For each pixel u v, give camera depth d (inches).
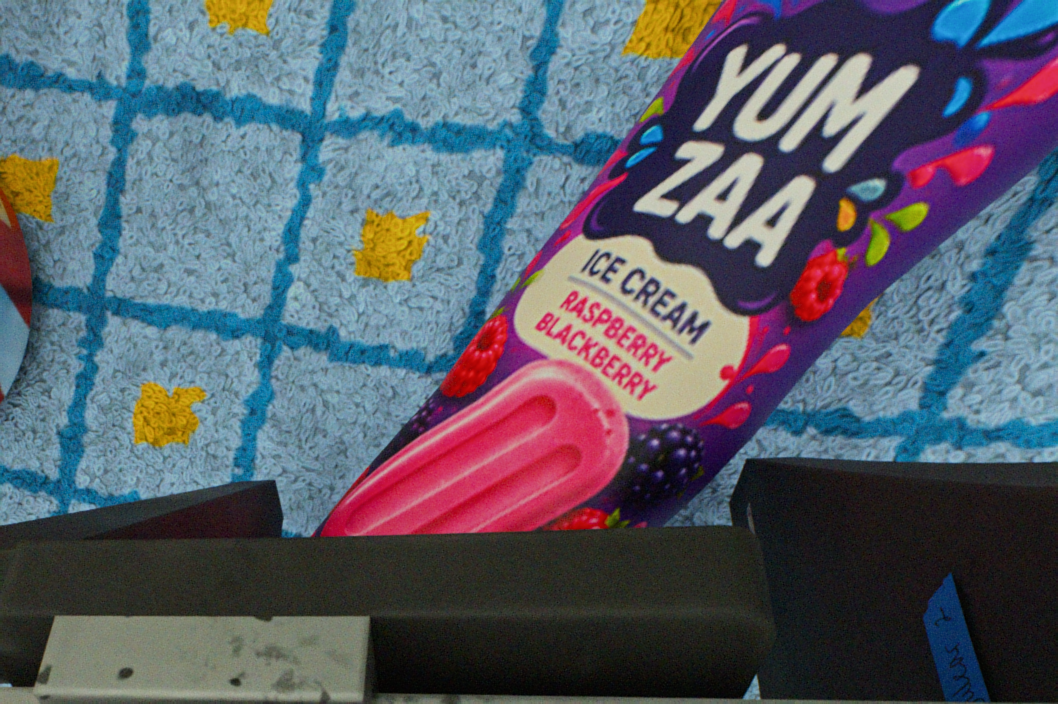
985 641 3.23
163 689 2.35
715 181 5.11
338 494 7.03
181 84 7.01
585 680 2.50
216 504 4.89
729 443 5.46
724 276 5.13
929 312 6.10
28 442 7.58
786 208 5.04
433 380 6.79
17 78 7.29
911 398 6.15
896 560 3.82
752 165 5.06
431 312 6.75
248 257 7.02
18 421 7.58
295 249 6.93
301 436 7.05
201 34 6.94
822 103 5.00
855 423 6.22
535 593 2.31
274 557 2.52
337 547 2.50
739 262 5.11
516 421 5.57
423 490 5.79
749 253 5.10
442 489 5.74
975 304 6.05
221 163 7.00
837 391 6.23
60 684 2.42
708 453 5.42
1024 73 4.91
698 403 5.27
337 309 6.90
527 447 5.54
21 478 7.62
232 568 2.52
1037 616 3.00
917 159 4.98
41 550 2.68
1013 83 4.92
